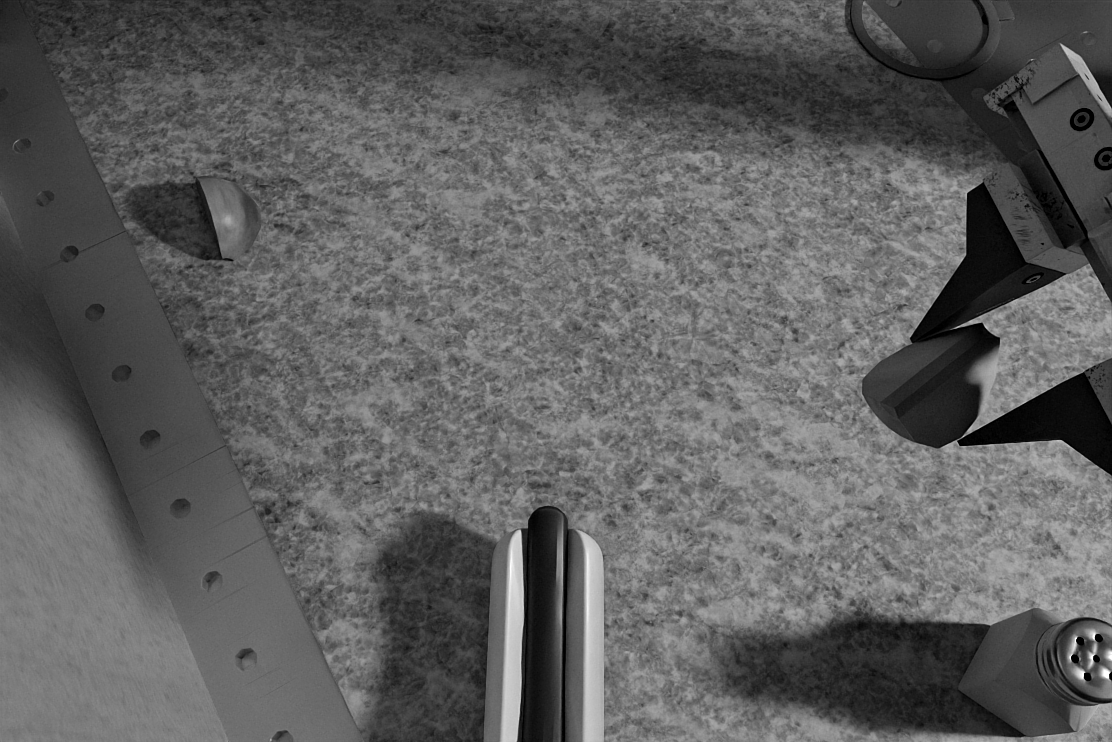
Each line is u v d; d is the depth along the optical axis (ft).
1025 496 1.947
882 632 1.846
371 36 2.411
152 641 1.655
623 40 2.401
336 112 2.322
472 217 2.207
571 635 1.736
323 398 2.038
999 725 1.781
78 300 2.136
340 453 1.991
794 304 2.117
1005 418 1.232
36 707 1.133
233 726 1.793
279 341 2.090
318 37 2.411
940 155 2.264
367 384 2.050
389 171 2.256
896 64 2.356
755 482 1.962
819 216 2.202
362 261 2.165
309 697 1.811
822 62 2.371
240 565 1.908
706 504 1.945
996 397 2.030
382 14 2.438
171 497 1.962
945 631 1.846
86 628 1.402
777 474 1.968
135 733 1.379
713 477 1.966
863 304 2.116
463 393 2.041
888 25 2.420
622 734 1.779
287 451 1.993
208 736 1.684
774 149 2.273
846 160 2.260
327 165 2.264
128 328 2.109
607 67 2.369
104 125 2.312
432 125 2.306
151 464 1.989
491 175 2.250
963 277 1.271
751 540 1.916
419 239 2.185
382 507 1.947
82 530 1.601
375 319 2.109
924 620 1.854
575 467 1.976
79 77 2.367
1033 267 1.212
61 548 1.468
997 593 1.873
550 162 2.263
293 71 2.370
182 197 2.232
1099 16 2.427
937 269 2.148
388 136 2.294
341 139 2.292
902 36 2.406
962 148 2.271
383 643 1.844
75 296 2.140
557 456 1.986
